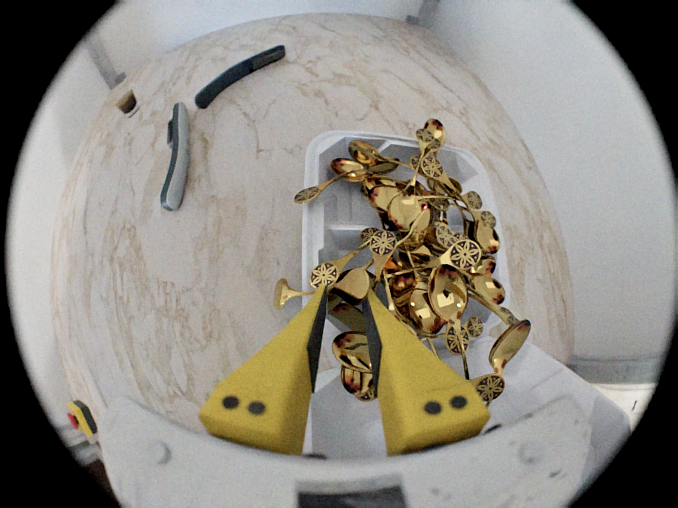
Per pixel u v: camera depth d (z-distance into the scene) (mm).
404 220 195
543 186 318
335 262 182
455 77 358
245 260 222
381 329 80
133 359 171
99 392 130
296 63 303
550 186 308
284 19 367
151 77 277
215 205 230
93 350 150
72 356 122
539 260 274
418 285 168
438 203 203
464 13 265
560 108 201
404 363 57
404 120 291
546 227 293
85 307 163
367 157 221
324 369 208
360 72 311
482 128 320
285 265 226
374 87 303
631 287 109
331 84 294
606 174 148
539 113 264
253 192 239
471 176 246
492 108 349
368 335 103
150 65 293
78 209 188
